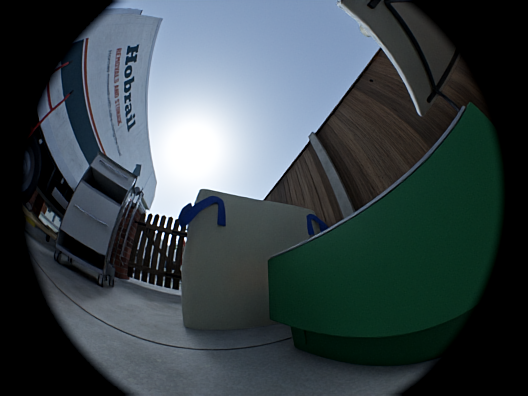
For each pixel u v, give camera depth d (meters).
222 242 0.614
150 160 3.019
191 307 0.399
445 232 0.055
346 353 0.112
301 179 1.507
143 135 2.257
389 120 0.605
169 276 1.299
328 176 1.095
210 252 0.563
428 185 0.086
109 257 0.557
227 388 0.063
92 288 0.208
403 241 0.107
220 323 0.403
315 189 1.261
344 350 0.120
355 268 0.161
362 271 0.148
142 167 2.644
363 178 0.803
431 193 0.081
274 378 0.100
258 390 0.065
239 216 0.733
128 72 0.869
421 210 0.092
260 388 0.071
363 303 0.123
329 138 1.182
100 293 0.229
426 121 0.345
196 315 0.386
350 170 0.922
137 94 1.414
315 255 0.248
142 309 0.353
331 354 0.136
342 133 1.030
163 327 0.265
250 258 0.612
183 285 0.462
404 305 0.069
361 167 0.830
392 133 0.593
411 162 0.478
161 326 0.267
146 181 3.047
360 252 0.163
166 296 0.908
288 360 0.166
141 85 1.382
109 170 0.610
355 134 0.898
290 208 0.948
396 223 0.123
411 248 0.094
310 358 0.157
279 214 0.861
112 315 0.145
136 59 0.835
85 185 0.407
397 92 0.495
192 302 0.415
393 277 0.102
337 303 0.161
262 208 0.834
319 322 0.171
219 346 0.237
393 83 0.504
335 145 1.100
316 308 0.193
